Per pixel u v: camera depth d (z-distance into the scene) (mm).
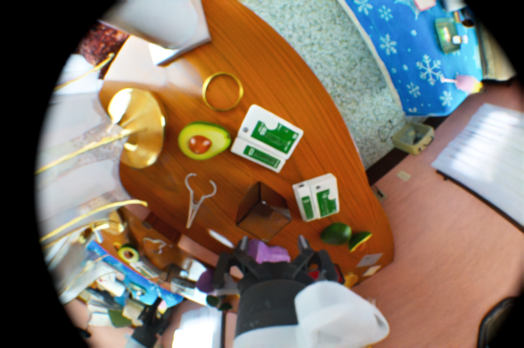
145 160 223
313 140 300
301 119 276
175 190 298
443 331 310
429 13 239
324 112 275
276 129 252
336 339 59
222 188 318
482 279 313
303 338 64
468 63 342
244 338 70
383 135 1188
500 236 329
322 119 281
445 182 745
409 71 533
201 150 222
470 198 561
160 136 214
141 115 177
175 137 245
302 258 174
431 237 643
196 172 289
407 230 777
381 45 545
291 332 70
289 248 452
